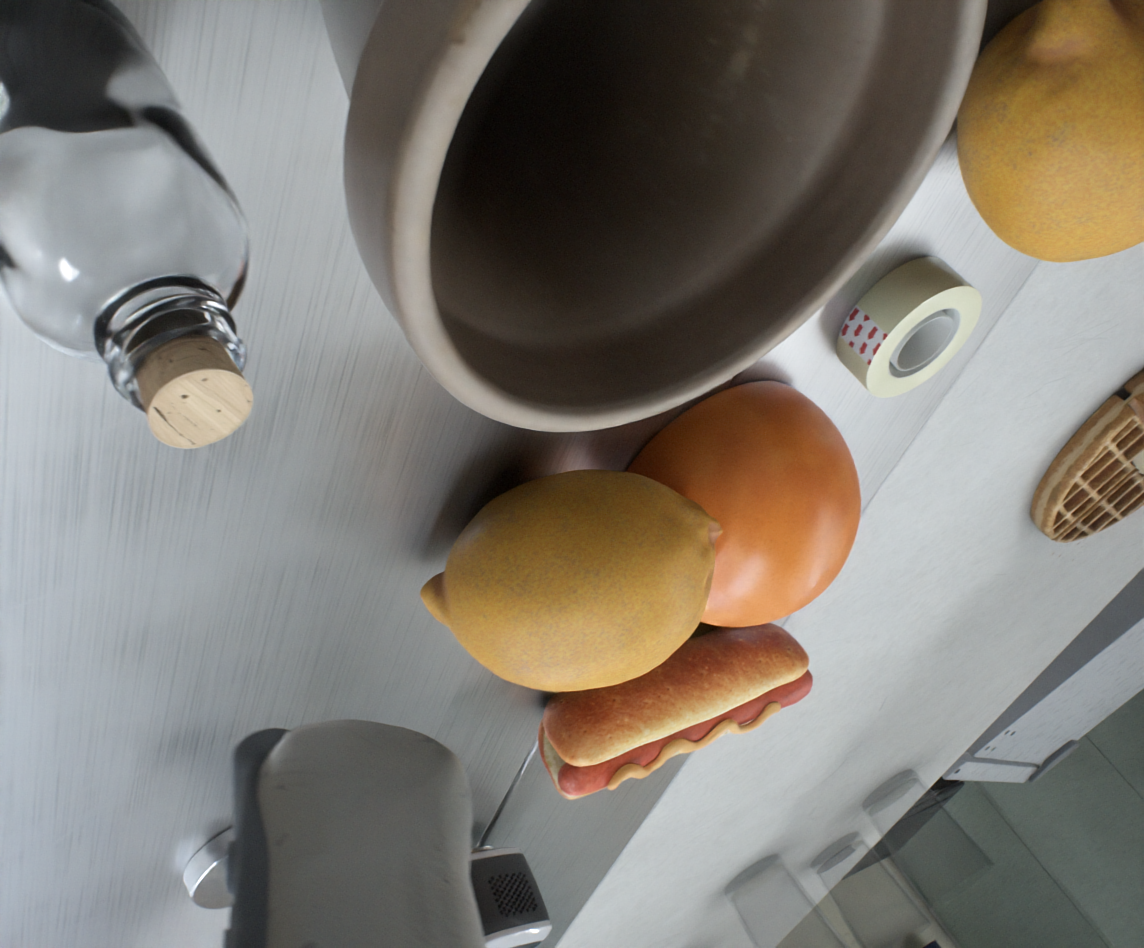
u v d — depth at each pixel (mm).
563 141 251
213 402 164
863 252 224
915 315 421
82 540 314
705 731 551
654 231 240
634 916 936
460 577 374
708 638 562
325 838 56
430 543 401
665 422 423
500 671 377
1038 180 334
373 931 51
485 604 364
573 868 758
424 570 412
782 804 921
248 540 350
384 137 159
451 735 520
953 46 198
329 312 301
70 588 325
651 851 824
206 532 338
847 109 222
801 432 415
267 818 59
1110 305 552
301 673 419
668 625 365
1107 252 360
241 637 384
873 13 208
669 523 365
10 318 254
